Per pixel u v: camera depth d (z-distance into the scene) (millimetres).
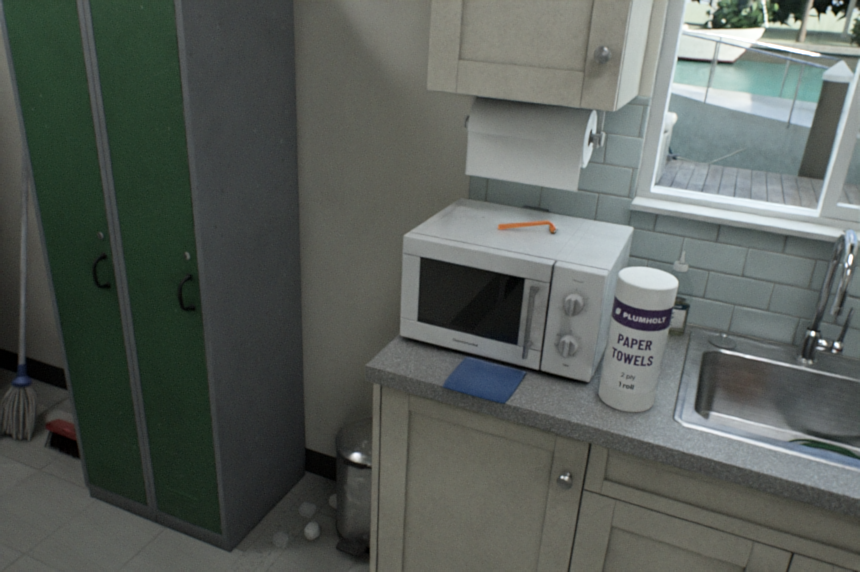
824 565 1343
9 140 2628
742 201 1783
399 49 1902
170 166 1750
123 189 1840
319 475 2599
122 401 2156
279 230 2113
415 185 2028
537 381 1538
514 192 1917
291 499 2473
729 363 1722
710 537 1418
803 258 1690
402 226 2093
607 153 1783
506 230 1636
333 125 2065
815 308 1644
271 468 2356
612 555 1538
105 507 2385
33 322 2962
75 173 1889
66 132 1849
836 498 1246
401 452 1663
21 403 2660
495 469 1581
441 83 1545
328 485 2552
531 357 1550
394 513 1743
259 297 2087
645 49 1663
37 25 1758
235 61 1777
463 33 1495
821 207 1683
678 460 1341
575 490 1507
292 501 2464
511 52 1469
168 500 2238
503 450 1554
